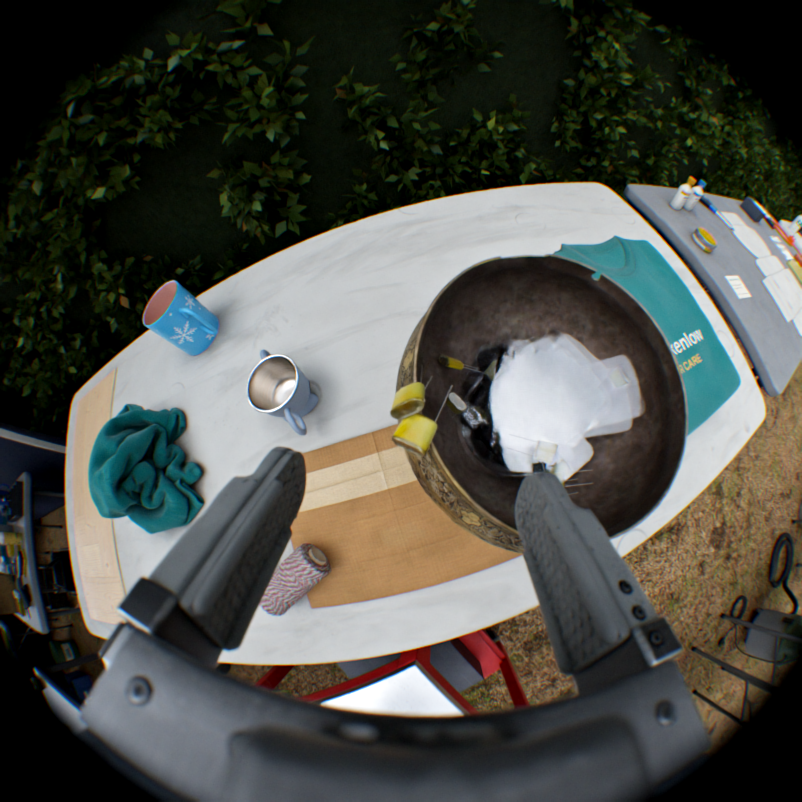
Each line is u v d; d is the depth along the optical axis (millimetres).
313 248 480
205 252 628
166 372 434
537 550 83
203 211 514
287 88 311
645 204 475
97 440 250
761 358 304
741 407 285
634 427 224
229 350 424
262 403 334
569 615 54
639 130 502
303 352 402
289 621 280
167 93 180
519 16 208
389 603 282
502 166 585
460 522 176
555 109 474
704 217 453
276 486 77
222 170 402
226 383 403
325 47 260
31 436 462
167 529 307
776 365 288
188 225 524
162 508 312
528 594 266
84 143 158
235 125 318
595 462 246
